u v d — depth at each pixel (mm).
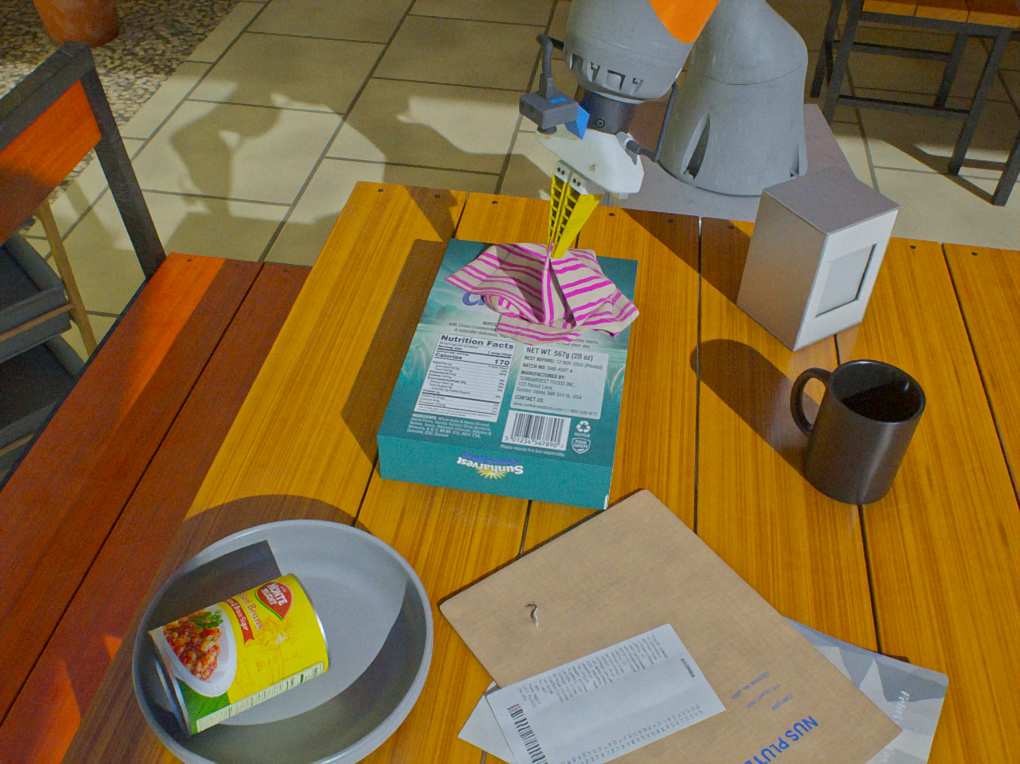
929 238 2459
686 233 1157
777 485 868
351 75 3039
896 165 2723
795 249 948
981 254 1143
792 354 1000
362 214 1168
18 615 1060
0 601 1072
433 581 783
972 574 801
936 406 949
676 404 941
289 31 3271
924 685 714
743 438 910
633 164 827
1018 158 2482
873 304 1066
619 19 753
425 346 909
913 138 2842
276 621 655
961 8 2411
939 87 2930
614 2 748
